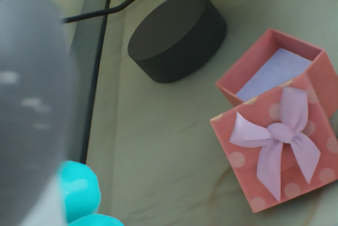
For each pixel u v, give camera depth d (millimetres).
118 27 461
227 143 184
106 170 299
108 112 350
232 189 213
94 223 89
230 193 212
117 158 299
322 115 163
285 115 167
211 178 228
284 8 281
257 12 300
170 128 281
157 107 307
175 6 324
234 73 216
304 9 265
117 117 335
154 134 288
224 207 209
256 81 217
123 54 405
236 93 222
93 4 573
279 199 176
